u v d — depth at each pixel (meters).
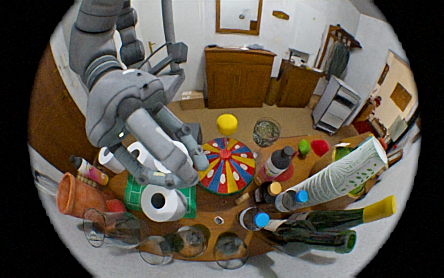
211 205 0.312
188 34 1.106
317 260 0.078
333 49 1.059
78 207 0.085
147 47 1.103
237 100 1.666
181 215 0.261
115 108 0.065
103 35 0.059
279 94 1.736
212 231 0.255
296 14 0.842
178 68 0.528
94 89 0.058
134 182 0.328
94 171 0.236
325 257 0.072
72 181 0.102
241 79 1.402
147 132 0.079
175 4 0.748
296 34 1.031
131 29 0.260
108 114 0.065
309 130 1.513
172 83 0.471
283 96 1.659
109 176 0.320
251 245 0.221
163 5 0.253
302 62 1.378
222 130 0.177
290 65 1.298
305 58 1.422
